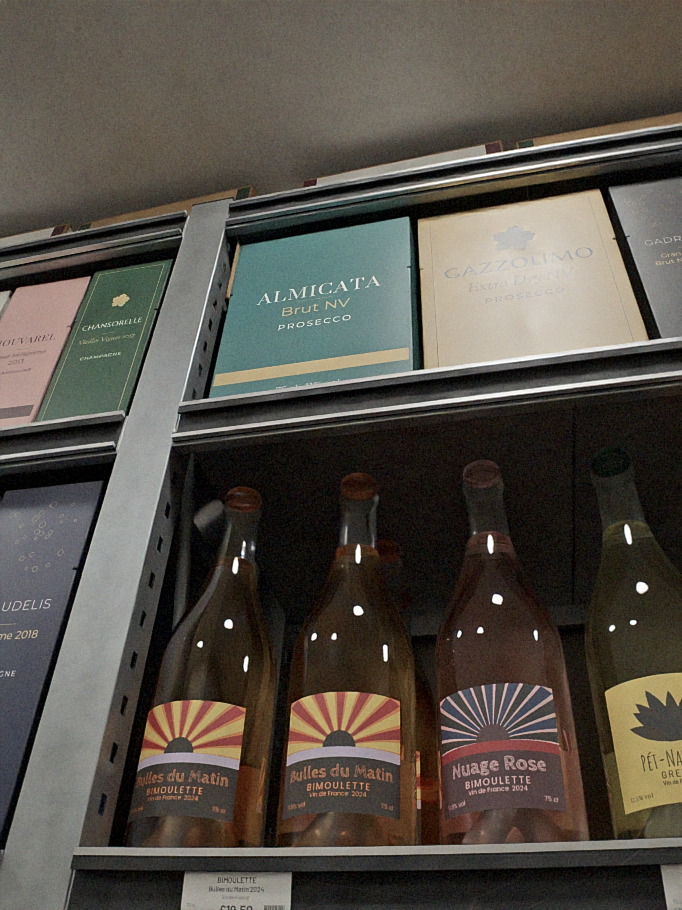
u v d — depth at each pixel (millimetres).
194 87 1083
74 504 655
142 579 571
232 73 1066
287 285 785
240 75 1068
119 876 430
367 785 451
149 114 1116
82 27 1022
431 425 651
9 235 1286
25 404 763
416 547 794
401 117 1107
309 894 403
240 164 1173
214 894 411
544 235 752
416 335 726
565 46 1019
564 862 381
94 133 1141
